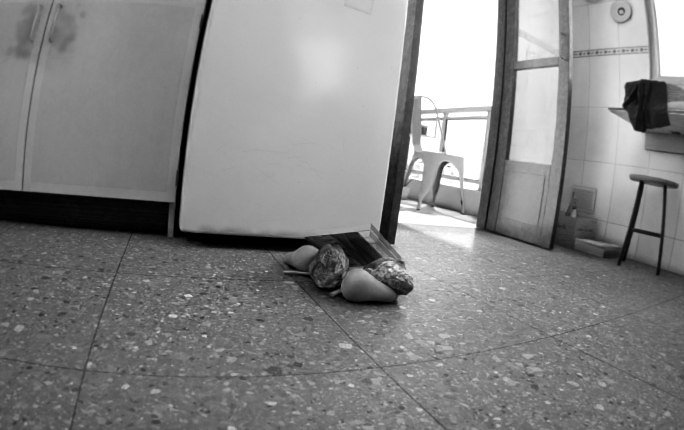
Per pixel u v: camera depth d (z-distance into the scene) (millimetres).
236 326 627
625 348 650
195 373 461
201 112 1016
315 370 526
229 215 1093
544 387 511
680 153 1582
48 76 887
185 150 1135
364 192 1241
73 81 925
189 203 1044
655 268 1675
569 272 1371
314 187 1177
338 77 1148
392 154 1470
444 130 3696
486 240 1930
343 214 1226
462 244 1722
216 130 1041
